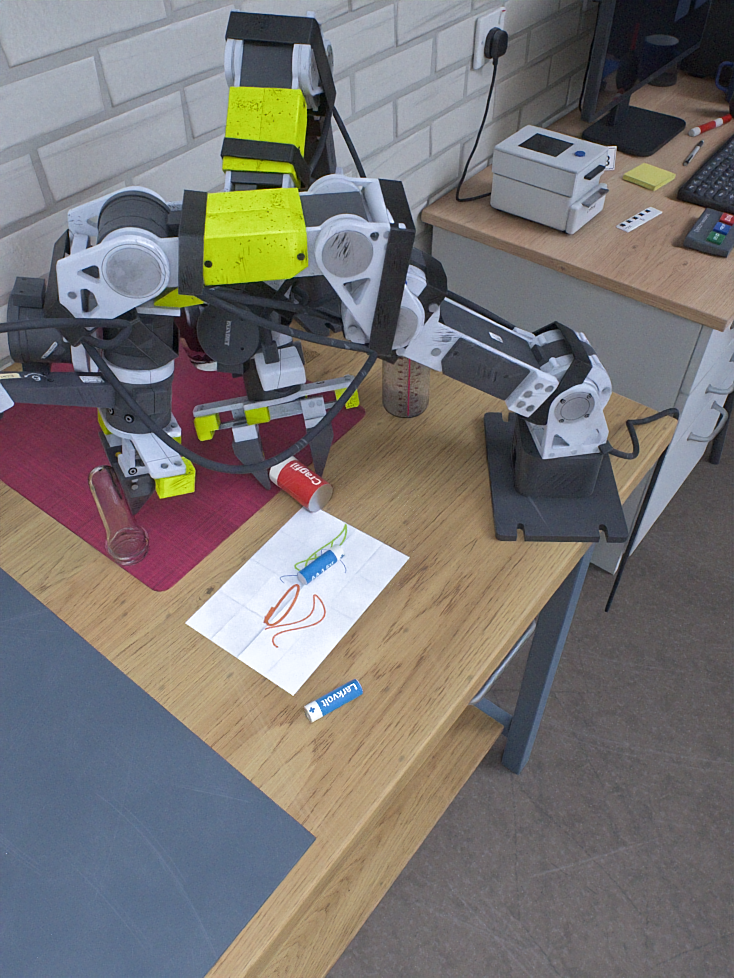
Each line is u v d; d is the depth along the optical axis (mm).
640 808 1477
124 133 965
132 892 554
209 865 566
